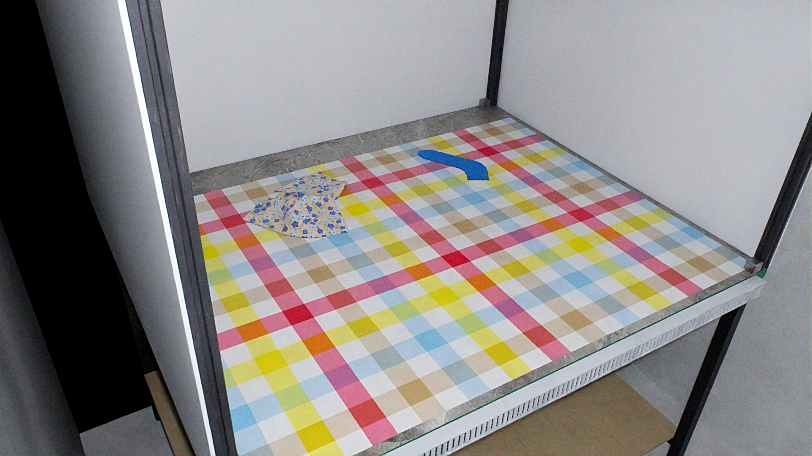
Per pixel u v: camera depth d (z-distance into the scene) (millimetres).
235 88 1871
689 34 1652
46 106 1669
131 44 607
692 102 1697
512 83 2284
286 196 1813
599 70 1933
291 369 1307
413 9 2047
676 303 1513
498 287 1538
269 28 1836
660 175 1847
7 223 1759
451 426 1210
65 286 1935
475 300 1497
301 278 1541
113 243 1465
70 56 1128
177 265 749
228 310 1442
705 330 2223
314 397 1250
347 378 1292
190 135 1870
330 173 1948
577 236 1721
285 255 1612
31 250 1829
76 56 1038
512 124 2264
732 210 1682
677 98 1732
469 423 1217
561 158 2072
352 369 1312
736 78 1576
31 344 1406
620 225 1770
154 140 663
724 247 1702
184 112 1828
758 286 1584
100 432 2228
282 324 1412
